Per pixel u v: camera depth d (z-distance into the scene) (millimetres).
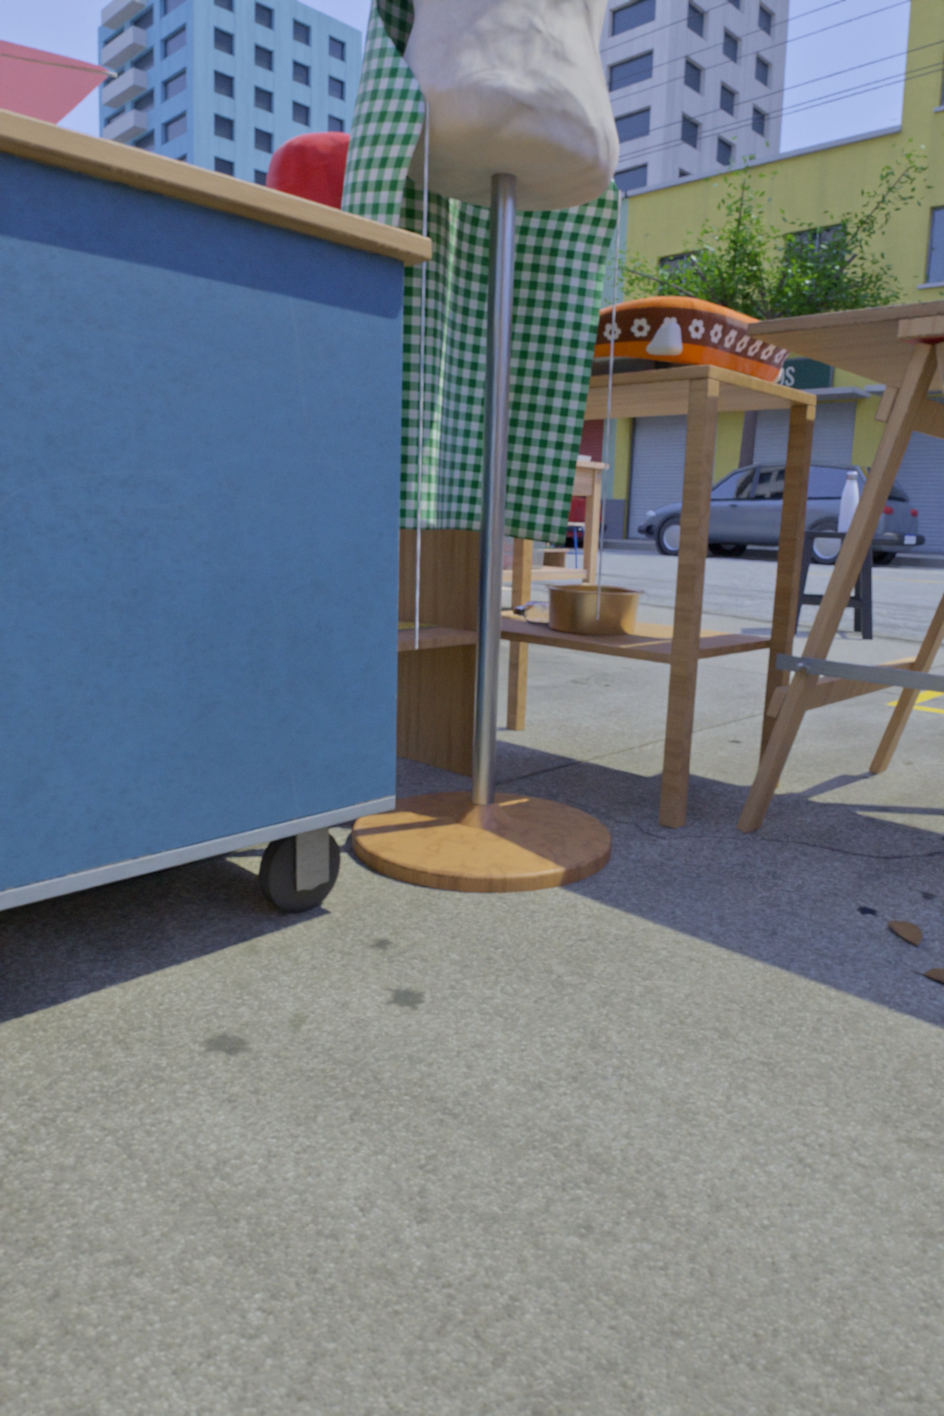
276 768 917
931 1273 550
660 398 1466
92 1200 592
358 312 898
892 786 1645
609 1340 501
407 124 999
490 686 1237
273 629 888
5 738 724
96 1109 686
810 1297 532
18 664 722
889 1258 562
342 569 935
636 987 900
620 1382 475
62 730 756
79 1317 502
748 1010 861
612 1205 605
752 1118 700
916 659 1648
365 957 946
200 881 1127
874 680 1200
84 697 765
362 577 955
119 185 715
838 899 1129
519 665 1971
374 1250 561
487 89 976
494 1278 542
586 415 1731
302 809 948
